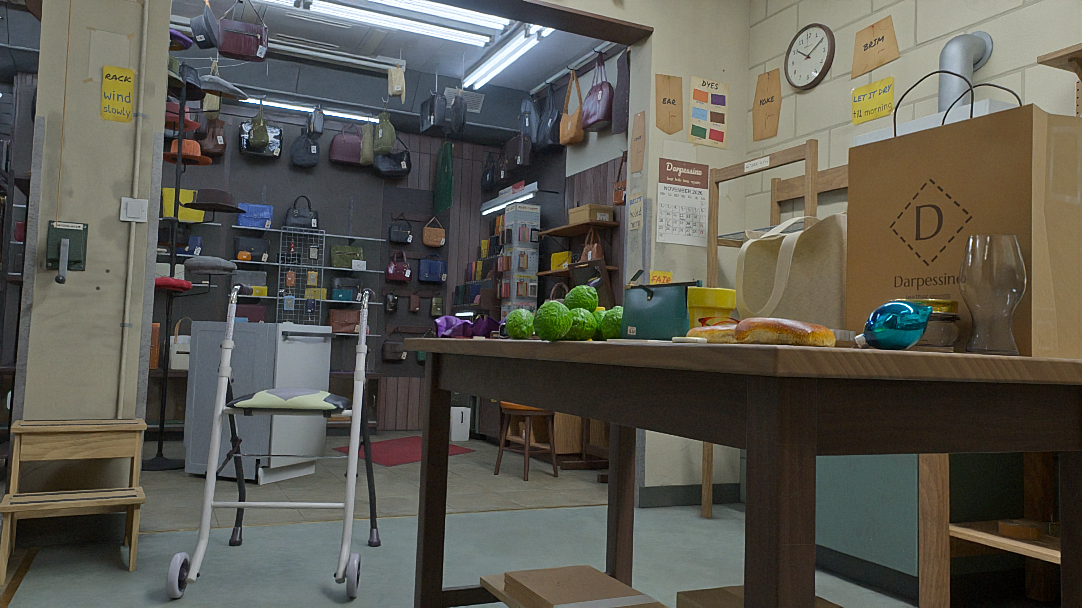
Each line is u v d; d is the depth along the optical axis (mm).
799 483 830
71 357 2915
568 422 5162
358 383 2579
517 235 6203
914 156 1140
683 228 4057
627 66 5224
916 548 2504
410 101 6570
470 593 1906
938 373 858
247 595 2372
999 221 1029
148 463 4549
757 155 4167
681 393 1003
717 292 1318
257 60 4443
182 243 4792
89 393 2934
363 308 2646
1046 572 2651
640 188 4039
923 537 2488
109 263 2977
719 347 846
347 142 6649
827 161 3727
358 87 6367
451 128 6927
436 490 1866
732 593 1268
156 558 2735
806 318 1348
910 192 1141
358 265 6538
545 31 5348
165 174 6192
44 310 2887
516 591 1782
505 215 6387
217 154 6266
